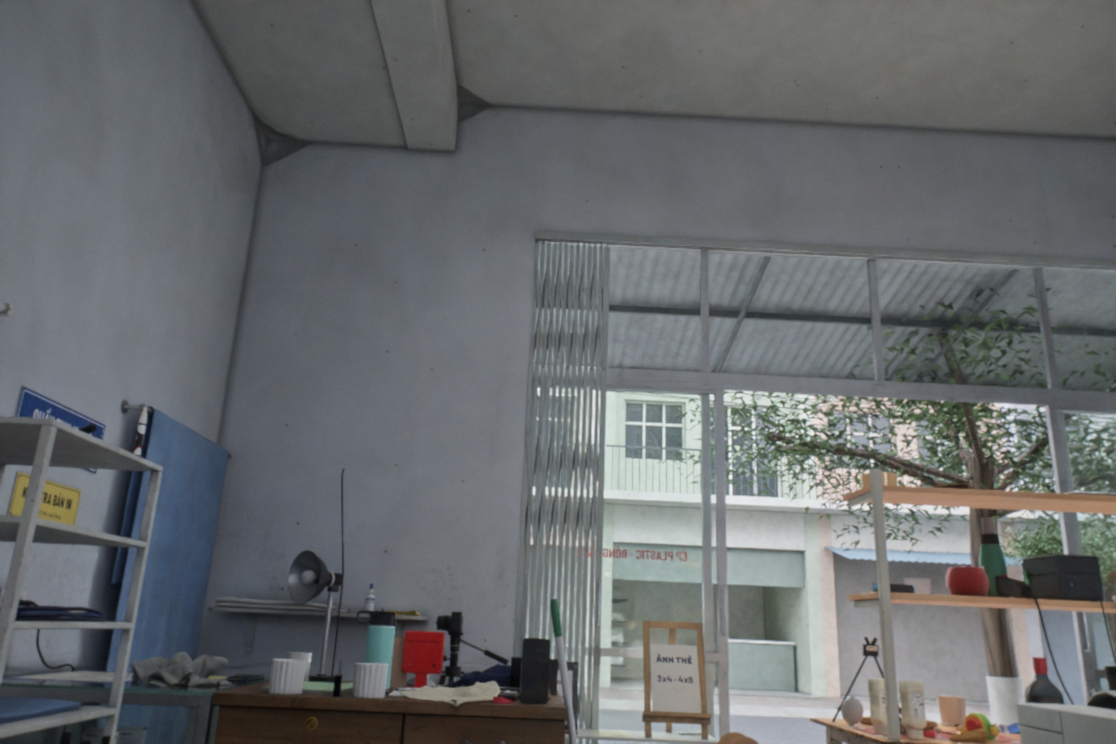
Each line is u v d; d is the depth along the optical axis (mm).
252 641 3723
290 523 3879
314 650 3721
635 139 4518
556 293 4259
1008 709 6273
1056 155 4562
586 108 4543
